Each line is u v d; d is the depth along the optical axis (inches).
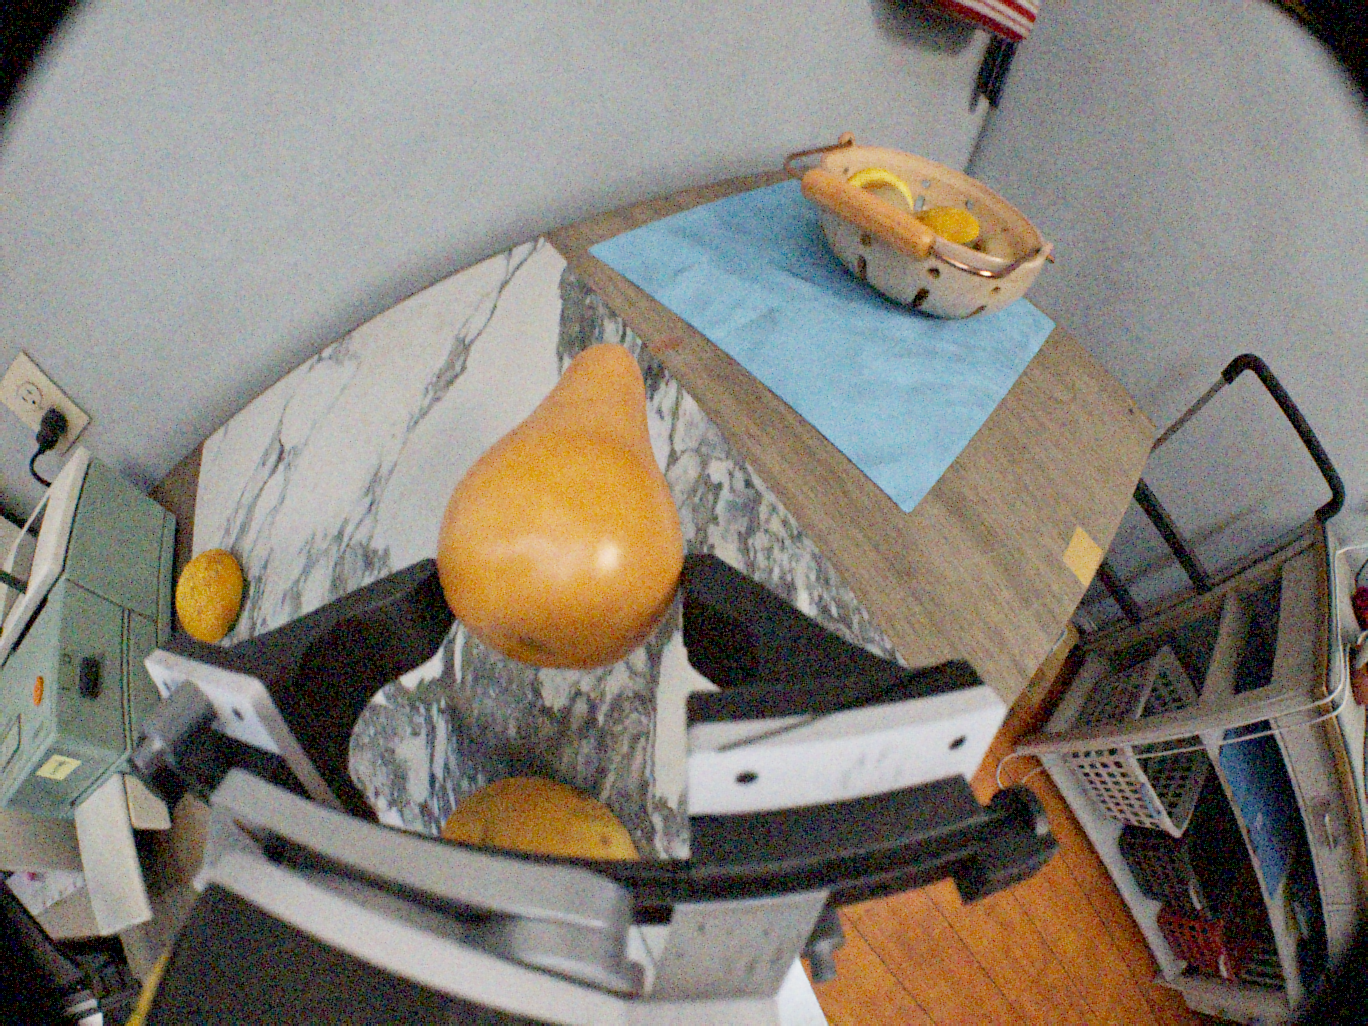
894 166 14.96
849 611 9.20
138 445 9.71
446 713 8.02
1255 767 12.41
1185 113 10.36
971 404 12.21
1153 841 21.73
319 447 11.29
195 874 4.88
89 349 5.97
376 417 11.78
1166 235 17.18
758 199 18.22
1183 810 19.75
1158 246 18.26
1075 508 10.54
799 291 14.47
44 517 4.12
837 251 13.72
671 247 15.76
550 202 16.43
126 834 3.51
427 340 13.39
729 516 10.26
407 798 7.08
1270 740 12.90
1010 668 8.49
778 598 3.67
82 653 4.05
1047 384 13.04
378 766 7.33
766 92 16.72
